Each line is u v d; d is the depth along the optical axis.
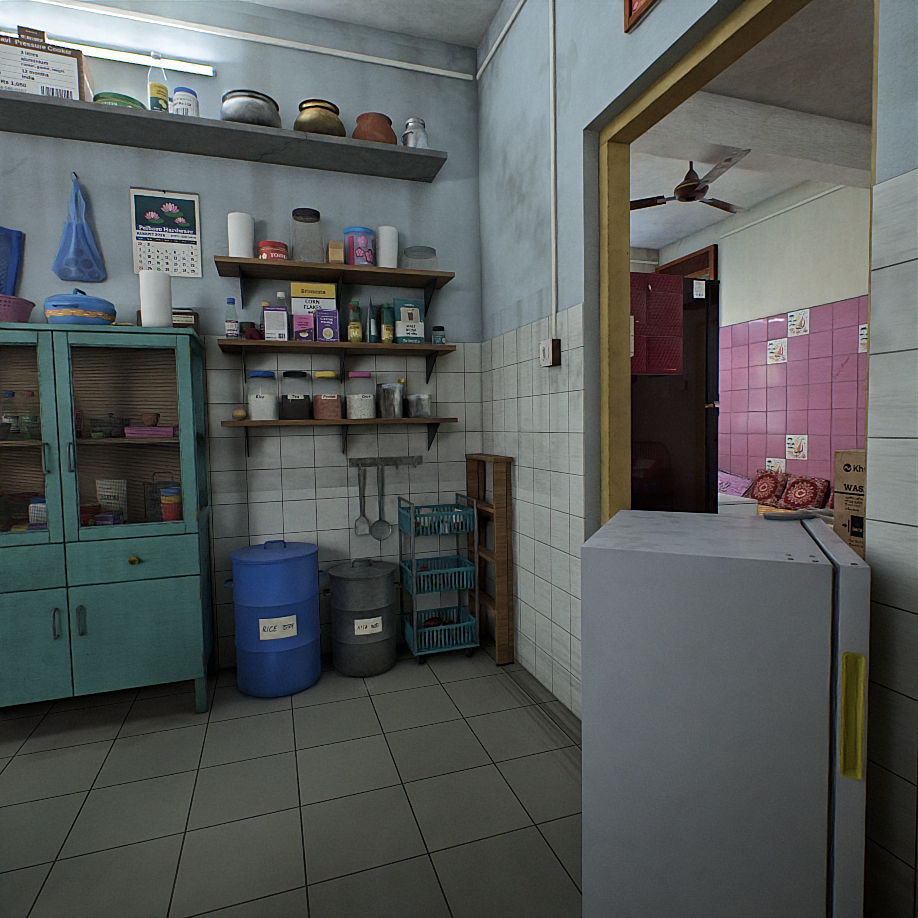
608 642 1.053
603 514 2.008
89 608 2.032
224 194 2.499
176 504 2.217
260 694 2.288
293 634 2.308
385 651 2.508
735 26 1.380
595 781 1.079
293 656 2.312
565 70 2.029
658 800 1.033
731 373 5.270
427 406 2.650
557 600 2.214
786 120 3.436
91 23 2.313
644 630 1.025
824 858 0.929
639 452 2.486
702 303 2.555
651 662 1.024
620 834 1.065
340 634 2.477
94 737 2.028
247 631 2.286
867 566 0.884
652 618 1.018
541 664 2.369
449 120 2.805
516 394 2.510
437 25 2.661
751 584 0.949
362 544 2.758
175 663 2.130
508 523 2.542
